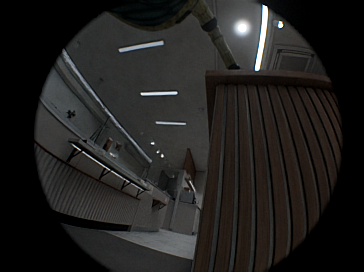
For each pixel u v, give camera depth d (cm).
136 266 69.4
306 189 23.2
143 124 471.1
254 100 39.1
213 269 19.0
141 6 34.6
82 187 117.1
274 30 181.5
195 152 572.3
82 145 101.6
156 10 35.5
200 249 21.0
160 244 158.2
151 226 258.4
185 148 559.6
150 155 694.7
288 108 35.3
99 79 325.3
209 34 73.0
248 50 219.0
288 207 22.8
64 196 99.1
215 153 31.2
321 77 36.6
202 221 23.6
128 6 34.6
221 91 43.8
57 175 93.0
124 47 251.5
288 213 22.3
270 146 29.8
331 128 29.3
